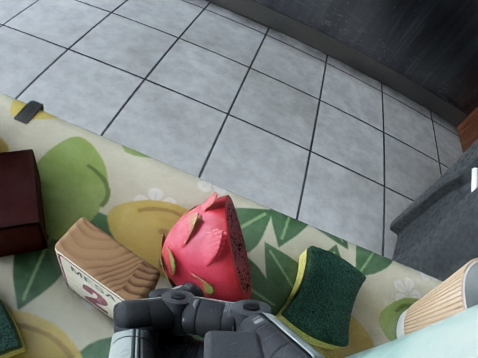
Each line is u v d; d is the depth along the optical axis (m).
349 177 1.589
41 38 1.487
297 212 1.386
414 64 2.014
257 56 1.893
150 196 0.364
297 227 0.400
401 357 0.206
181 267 0.275
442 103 2.145
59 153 0.356
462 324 0.174
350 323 0.353
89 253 0.228
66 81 1.390
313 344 0.327
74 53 1.494
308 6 1.944
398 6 1.781
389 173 1.701
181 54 1.706
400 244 1.385
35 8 1.596
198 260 0.268
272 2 1.984
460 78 1.975
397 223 1.434
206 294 0.271
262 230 0.383
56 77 1.386
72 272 0.240
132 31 1.700
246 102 1.648
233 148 1.465
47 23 1.557
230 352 0.079
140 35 1.699
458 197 1.122
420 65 2.006
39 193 0.304
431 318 0.308
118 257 0.233
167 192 0.373
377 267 0.404
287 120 1.668
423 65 1.999
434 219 1.214
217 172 1.372
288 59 1.974
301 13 1.989
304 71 1.955
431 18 1.767
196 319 0.152
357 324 0.355
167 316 0.152
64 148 0.362
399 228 1.444
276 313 0.336
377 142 1.808
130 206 0.350
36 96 1.301
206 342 0.084
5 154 0.280
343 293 0.338
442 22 1.761
